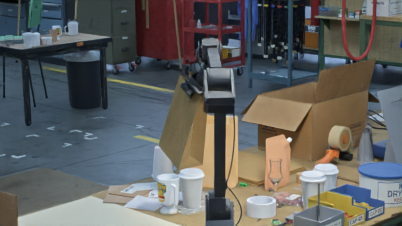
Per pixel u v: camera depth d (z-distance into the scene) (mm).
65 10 11205
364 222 3016
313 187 3093
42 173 6741
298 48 9943
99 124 8289
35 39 8213
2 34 12251
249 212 3080
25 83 8183
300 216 2918
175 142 3221
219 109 2491
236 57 10506
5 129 8152
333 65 11236
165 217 3089
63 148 7464
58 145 7563
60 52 8409
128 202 3238
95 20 10814
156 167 3492
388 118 3364
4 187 6415
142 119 8464
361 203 3108
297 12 9536
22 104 9205
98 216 3102
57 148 7468
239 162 3676
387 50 8758
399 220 3146
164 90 9820
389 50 8743
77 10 11025
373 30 4325
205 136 3372
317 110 3713
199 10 12474
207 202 2635
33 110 8918
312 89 4161
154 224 3013
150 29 11151
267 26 9640
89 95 8919
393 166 3258
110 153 7287
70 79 8914
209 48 2882
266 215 3060
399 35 8637
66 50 8454
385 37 8749
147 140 7683
